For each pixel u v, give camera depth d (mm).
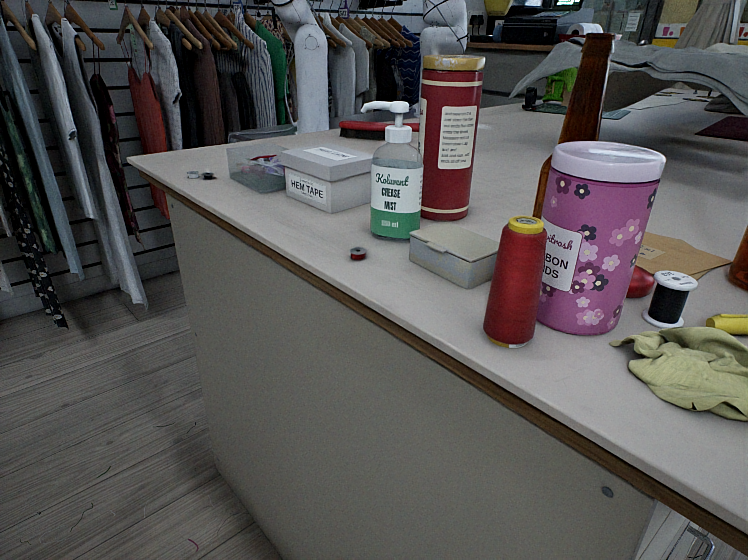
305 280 654
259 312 801
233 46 1716
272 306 756
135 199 2137
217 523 1187
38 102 1797
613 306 437
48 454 1367
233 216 707
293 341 737
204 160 989
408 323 466
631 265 425
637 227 404
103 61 1887
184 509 1219
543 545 460
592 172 385
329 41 1985
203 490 1269
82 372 1683
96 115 1539
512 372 398
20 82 1388
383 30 2268
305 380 745
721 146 1193
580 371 402
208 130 1821
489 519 509
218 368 1054
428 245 540
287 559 1081
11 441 1407
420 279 542
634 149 425
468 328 455
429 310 483
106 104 1572
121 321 1970
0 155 1440
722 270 577
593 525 409
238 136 1551
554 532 445
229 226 749
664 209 770
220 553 1121
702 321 475
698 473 312
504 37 2691
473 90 630
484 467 491
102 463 1341
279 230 663
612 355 422
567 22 2524
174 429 1455
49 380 1644
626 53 978
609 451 342
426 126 659
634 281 512
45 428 1453
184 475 1309
